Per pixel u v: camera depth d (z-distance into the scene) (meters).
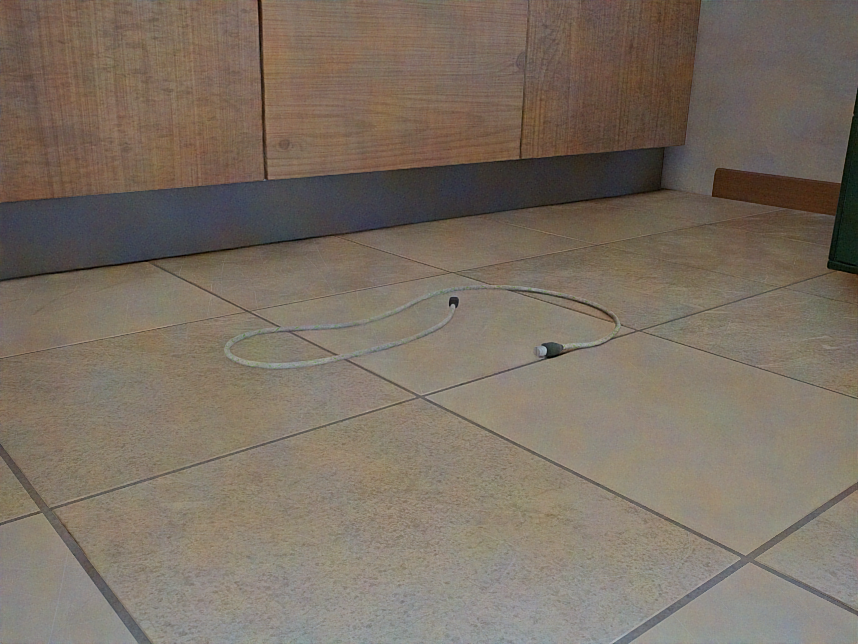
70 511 0.515
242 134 1.110
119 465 0.573
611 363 0.789
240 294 0.981
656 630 0.421
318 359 0.765
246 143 1.117
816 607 0.442
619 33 1.543
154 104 1.025
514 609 0.434
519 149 1.451
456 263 1.152
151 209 1.107
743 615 0.434
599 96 1.551
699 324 0.912
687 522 0.520
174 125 1.047
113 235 1.083
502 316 0.923
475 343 0.834
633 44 1.576
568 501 0.541
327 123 1.189
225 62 1.070
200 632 0.411
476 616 0.428
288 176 1.170
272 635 0.411
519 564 0.473
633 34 1.569
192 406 0.671
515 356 0.801
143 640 0.406
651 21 1.593
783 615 0.435
